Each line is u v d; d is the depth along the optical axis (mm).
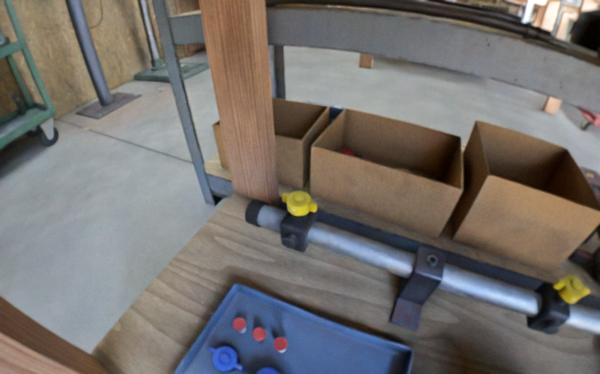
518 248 407
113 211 754
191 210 747
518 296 265
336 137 641
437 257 318
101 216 738
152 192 815
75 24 1112
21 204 797
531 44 216
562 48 249
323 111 671
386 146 652
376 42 310
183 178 863
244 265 421
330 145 616
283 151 569
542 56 216
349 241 356
